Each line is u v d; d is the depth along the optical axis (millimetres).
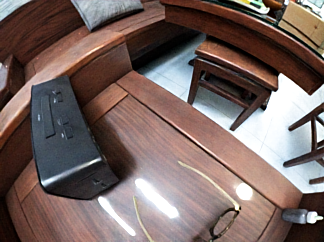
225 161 234
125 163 240
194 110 291
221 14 313
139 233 178
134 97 319
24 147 211
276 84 333
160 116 290
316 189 448
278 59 298
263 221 170
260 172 217
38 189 205
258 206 186
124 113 293
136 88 328
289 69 288
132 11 636
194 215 192
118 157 246
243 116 539
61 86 172
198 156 242
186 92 816
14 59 402
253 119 710
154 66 951
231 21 315
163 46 979
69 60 224
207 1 307
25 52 463
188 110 291
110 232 177
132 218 192
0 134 145
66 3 465
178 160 240
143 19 595
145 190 216
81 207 197
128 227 183
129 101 309
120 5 543
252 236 159
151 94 317
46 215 179
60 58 235
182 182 221
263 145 628
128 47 574
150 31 600
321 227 84
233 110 744
